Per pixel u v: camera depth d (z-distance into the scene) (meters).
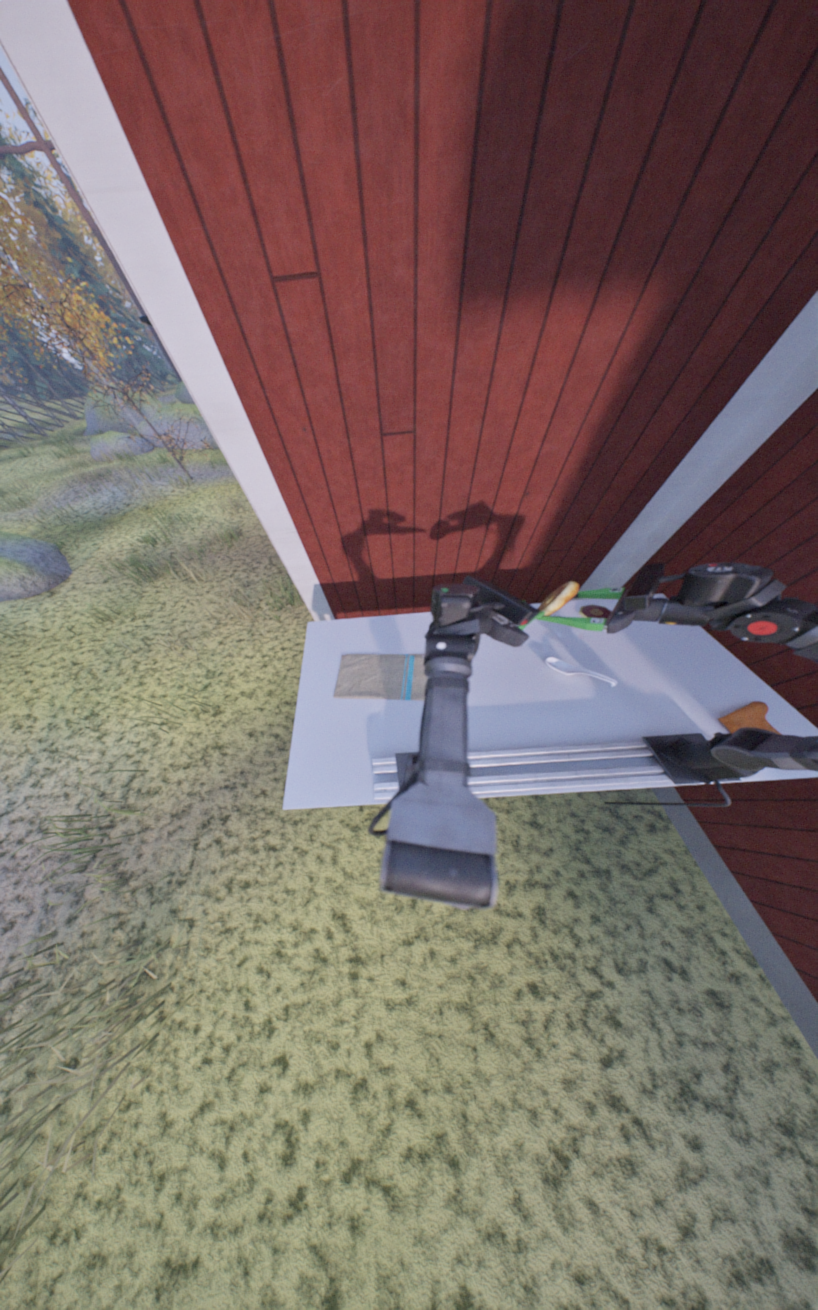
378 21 0.380
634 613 0.444
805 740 0.432
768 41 0.397
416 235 0.525
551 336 0.647
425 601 1.499
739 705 0.708
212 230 0.513
